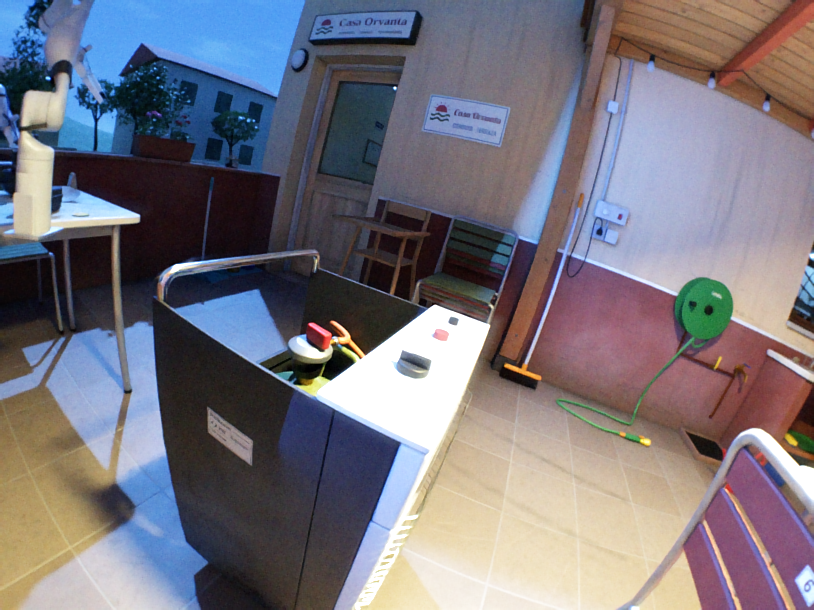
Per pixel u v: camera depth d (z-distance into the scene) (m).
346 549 0.353
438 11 2.024
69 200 0.910
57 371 1.035
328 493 0.341
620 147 1.750
